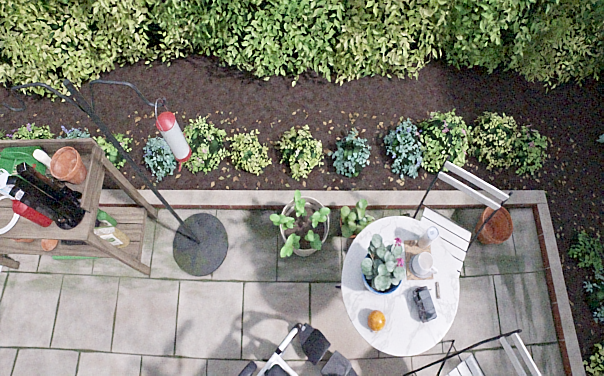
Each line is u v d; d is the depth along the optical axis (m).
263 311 2.277
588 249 2.285
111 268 2.335
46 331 2.165
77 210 1.554
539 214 2.482
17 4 2.236
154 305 2.262
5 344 2.126
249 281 2.342
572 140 2.749
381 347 1.554
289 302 2.302
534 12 2.476
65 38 2.400
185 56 2.900
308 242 2.181
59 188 1.541
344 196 2.492
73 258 2.321
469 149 2.654
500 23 2.399
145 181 1.499
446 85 2.894
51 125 2.668
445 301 1.631
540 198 2.526
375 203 2.480
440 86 2.887
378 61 2.955
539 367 2.166
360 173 2.585
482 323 2.270
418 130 2.727
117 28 2.387
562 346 2.184
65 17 2.538
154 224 2.458
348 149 2.473
